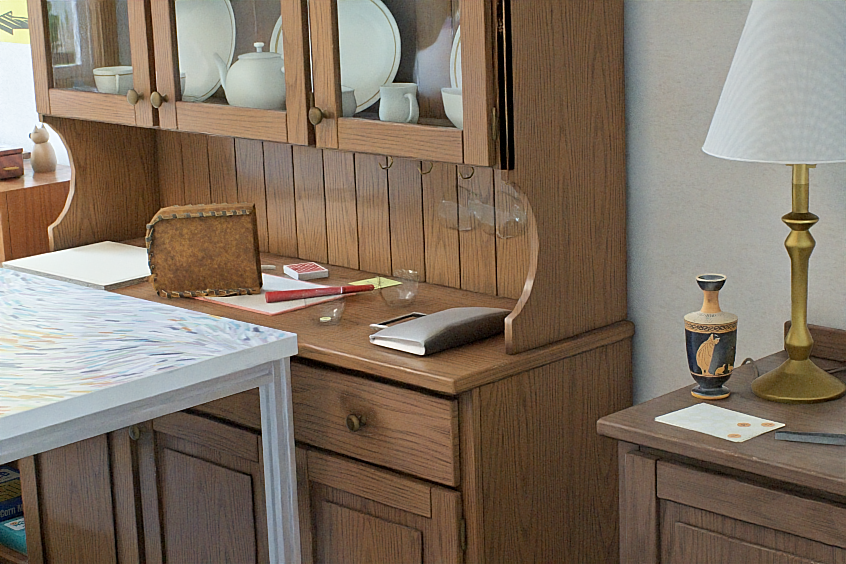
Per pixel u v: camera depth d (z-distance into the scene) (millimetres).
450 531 2836
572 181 2894
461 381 2734
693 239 2941
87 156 3802
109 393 2643
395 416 2881
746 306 2889
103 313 3103
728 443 2369
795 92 2394
